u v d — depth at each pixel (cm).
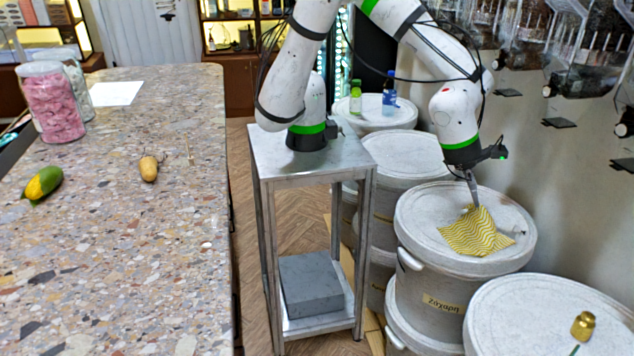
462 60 108.8
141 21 375.8
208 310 81.3
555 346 92.4
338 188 187.5
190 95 180.2
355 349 182.8
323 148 147.3
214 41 367.0
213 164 129.6
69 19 336.8
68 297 84.2
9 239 99.5
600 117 105.6
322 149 146.7
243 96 384.1
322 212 268.0
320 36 106.5
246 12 361.6
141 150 137.4
